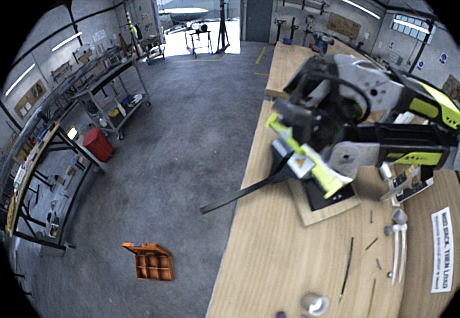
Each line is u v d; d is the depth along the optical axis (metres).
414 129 0.124
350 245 0.259
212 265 0.959
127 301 0.676
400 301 0.124
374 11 1.535
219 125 1.710
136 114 1.904
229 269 0.247
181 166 1.411
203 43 4.342
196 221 1.140
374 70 0.096
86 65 1.310
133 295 0.725
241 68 2.677
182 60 3.171
